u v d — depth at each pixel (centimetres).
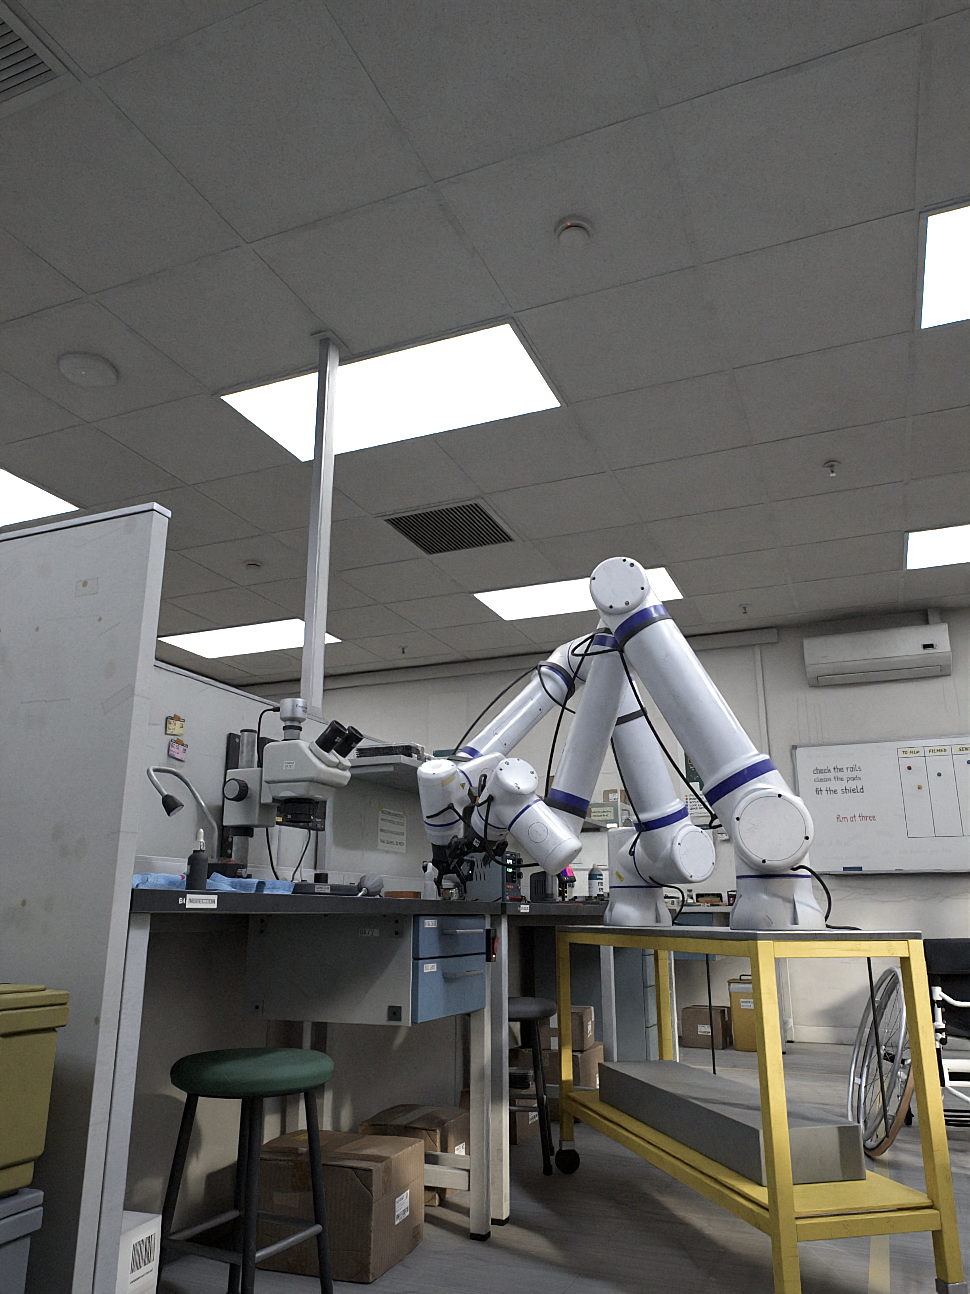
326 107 224.1
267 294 291.5
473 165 241.3
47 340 314.9
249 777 188.9
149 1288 140.3
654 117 226.4
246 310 299.2
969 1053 511.9
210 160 239.8
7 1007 103.3
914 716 579.3
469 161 240.1
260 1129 162.9
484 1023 227.6
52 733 130.8
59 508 442.9
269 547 491.6
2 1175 101.6
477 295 291.9
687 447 386.3
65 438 379.6
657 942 218.8
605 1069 261.9
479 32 205.0
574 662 269.1
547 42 207.3
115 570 134.0
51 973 120.2
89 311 299.8
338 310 299.2
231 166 241.7
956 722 569.2
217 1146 220.2
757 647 626.4
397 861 317.2
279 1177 201.5
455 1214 234.7
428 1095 320.1
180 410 358.5
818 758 593.4
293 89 219.2
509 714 260.7
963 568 520.2
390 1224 199.7
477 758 238.2
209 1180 216.5
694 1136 208.5
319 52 209.8
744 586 549.0
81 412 360.0
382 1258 195.1
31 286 287.9
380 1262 194.2
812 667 592.4
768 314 300.9
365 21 202.5
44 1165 113.2
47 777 129.1
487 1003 230.3
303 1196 198.6
